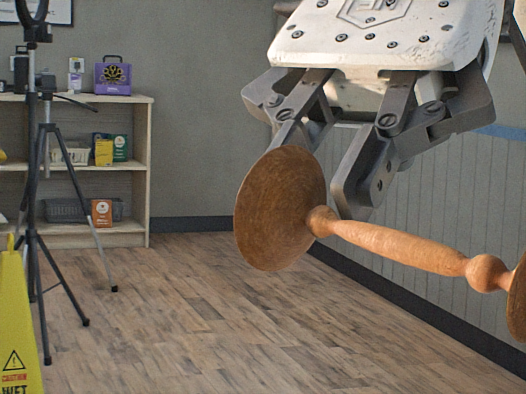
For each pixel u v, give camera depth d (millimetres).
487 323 3975
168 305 4589
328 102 512
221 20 6210
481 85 464
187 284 4993
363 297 4865
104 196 6131
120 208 5980
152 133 6181
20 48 5860
